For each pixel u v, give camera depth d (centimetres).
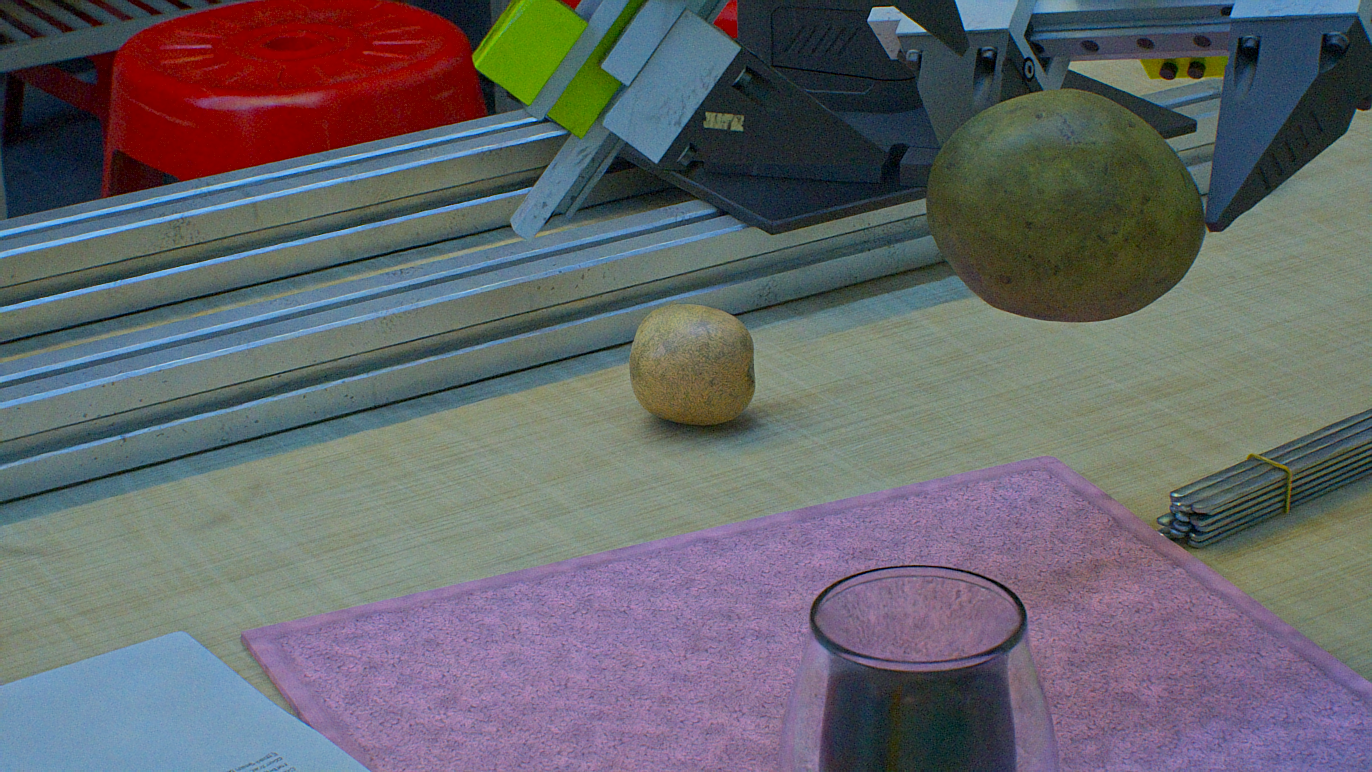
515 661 111.2
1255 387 132.0
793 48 146.9
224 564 119.5
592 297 136.8
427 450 128.3
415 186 147.6
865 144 100.4
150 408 127.4
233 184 145.5
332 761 105.3
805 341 137.6
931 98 108.2
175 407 128.0
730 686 109.2
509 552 119.8
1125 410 130.2
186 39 279.5
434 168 147.8
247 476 126.5
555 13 95.9
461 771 104.5
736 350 127.5
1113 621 112.8
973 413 130.3
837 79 146.9
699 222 139.3
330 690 109.7
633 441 128.6
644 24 96.6
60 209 142.8
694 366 127.2
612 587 116.2
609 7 96.5
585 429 129.8
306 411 130.4
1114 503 121.5
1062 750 104.8
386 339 131.3
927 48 108.8
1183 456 126.1
